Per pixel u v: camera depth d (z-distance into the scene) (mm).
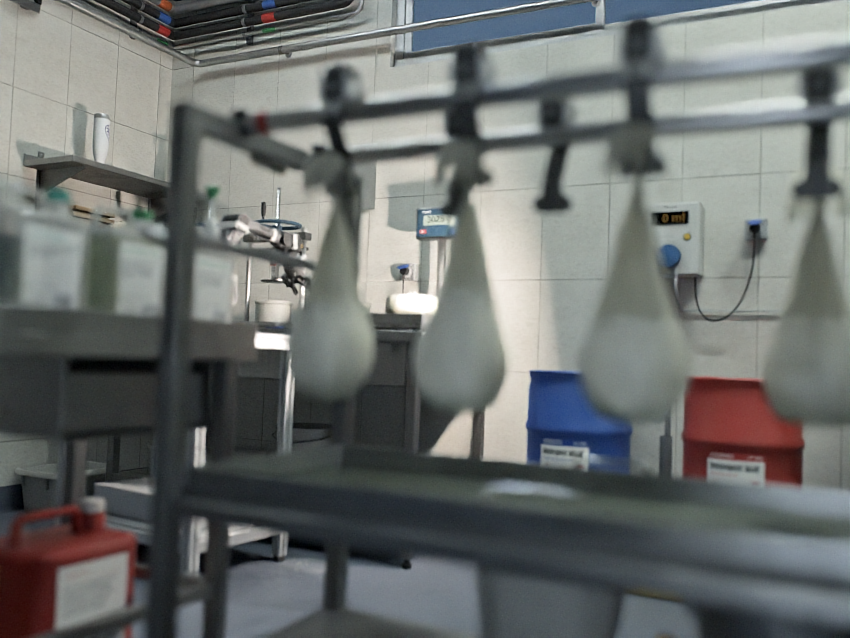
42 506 3608
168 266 1430
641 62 1210
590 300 3404
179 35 4445
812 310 1312
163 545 1400
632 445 3293
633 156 1165
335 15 3997
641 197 1218
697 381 2777
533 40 3627
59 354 1484
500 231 3604
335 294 1420
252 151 1611
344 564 1910
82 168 3674
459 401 1280
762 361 3091
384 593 2631
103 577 1878
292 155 1708
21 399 1633
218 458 1935
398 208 3845
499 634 1351
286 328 3286
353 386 1431
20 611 1750
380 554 3152
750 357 3111
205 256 1896
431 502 1226
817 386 1278
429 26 3741
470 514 1196
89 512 1969
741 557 1027
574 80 1264
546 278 3496
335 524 1259
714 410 2710
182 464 1432
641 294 1177
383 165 3896
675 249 3103
